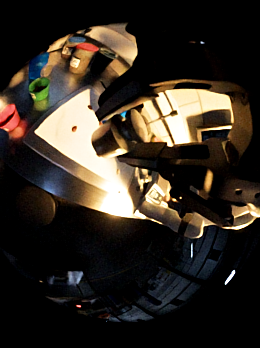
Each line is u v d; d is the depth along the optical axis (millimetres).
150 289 3532
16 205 204
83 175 221
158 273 4956
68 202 877
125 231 1615
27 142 108
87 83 199
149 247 2143
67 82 147
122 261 1592
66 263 681
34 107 104
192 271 3127
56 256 611
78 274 623
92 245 1070
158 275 4734
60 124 162
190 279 2370
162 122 510
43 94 98
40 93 85
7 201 286
